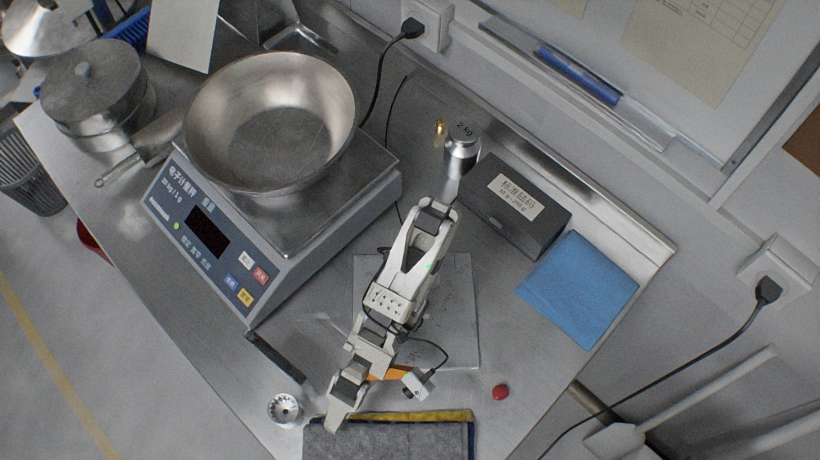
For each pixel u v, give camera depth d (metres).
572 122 0.876
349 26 1.099
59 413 1.535
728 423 1.103
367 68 1.087
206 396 1.575
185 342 0.835
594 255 0.877
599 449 1.453
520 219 0.863
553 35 0.764
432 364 0.811
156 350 1.636
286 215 0.809
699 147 0.696
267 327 0.848
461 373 0.817
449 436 0.726
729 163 0.673
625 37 0.672
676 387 1.176
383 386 0.808
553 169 0.936
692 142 0.700
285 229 0.799
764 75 0.557
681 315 0.993
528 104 0.927
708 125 0.665
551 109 0.893
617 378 1.368
